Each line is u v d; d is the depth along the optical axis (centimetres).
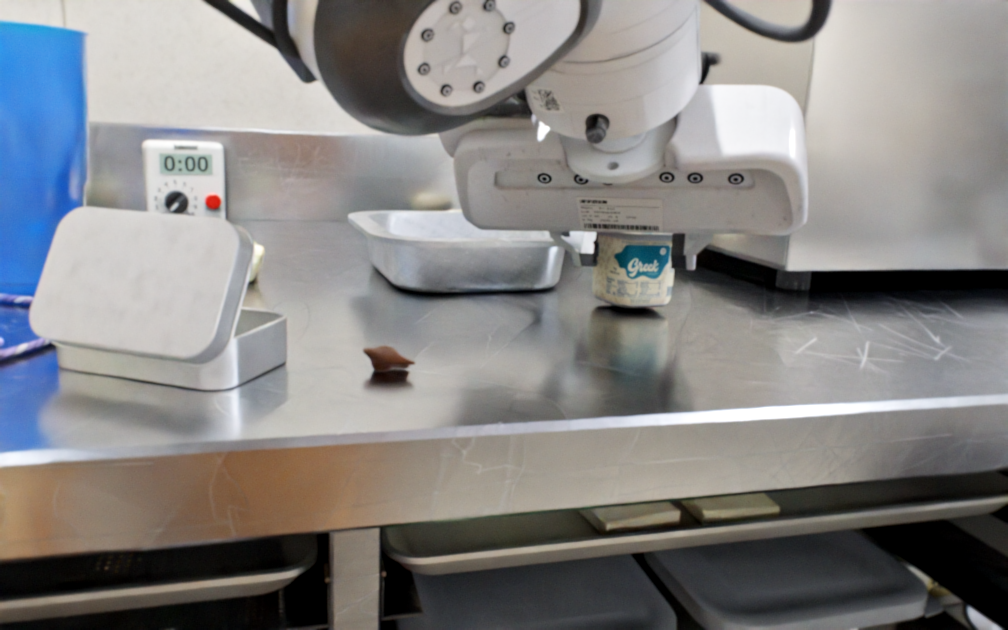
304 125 89.0
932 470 37.2
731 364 40.6
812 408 34.8
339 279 57.4
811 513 61.8
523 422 31.2
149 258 33.3
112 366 34.0
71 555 27.4
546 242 53.6
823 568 72.2
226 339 32.4
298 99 88.2
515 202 45.9
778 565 72.3
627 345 43.3
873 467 36.2
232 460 28.0
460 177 45.1
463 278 53.8
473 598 64.9
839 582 70.1
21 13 79.3
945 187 61.1
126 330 32.6
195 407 31.1
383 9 25.2
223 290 32.1
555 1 27.7
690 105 41.0
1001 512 64.5
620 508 58.5
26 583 47.8
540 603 64.7
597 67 33.5
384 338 42.3
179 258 33.0
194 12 83.5
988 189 62.5
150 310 32.6
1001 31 59.5
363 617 46.3
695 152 39.1
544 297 54.7
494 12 26.7
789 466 34.9
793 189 40.0
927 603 69.4
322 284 55.3
